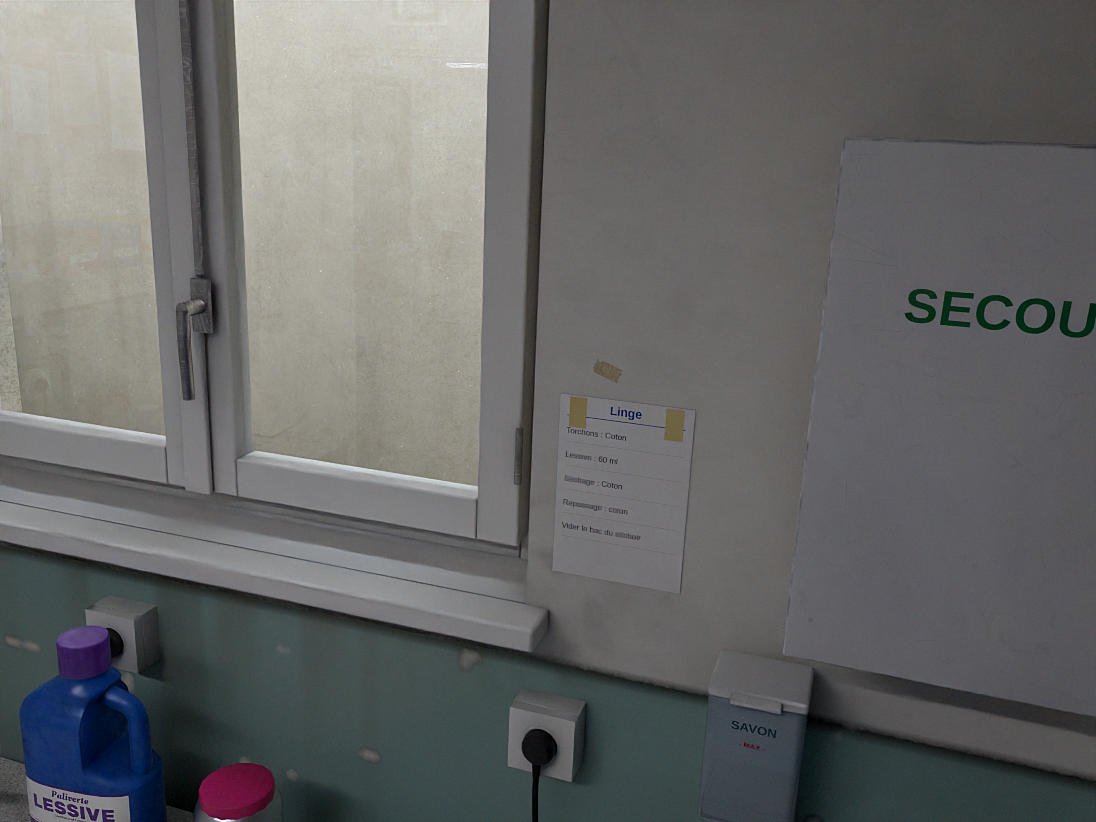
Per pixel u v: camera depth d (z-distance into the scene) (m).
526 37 1.054
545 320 1.055
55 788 1.183
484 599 1.153
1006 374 0.779
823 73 0.907
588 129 0.990
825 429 0.836
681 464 1.044
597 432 1.066
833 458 0.840
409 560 1.247
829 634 0.880
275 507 1.374
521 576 1.216
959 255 0.769
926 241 0.774
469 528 1.227
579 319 1.042
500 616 1.114
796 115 0.923
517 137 1.084
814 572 0.870
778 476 1.014
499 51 1.067
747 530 1.040
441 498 1.230
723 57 0.932
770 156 0.940
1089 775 0.987
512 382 1.159
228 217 1.241
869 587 0.858
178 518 1.347
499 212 1.112
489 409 1.177
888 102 0.896
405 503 1.249
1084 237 0.738
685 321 1.006
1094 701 0.820
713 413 1.020
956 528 0.821
